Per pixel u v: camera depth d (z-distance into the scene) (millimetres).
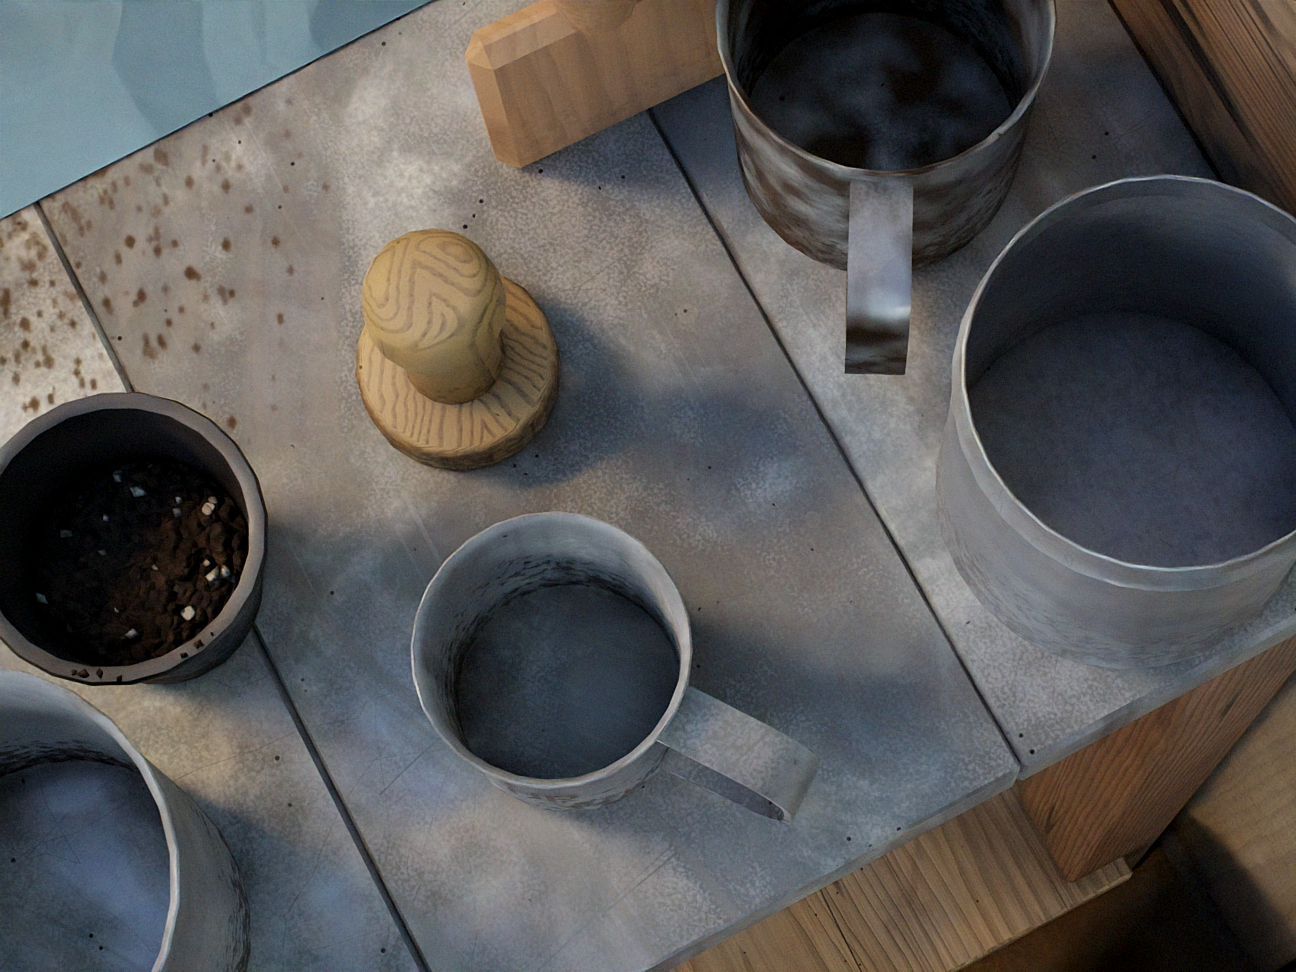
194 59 898
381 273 793
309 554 861
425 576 858
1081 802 1326
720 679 847
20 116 897
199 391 875
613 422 866
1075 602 781
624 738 842
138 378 877
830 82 885
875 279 788
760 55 874
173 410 805
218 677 854
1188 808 1613
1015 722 840
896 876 1489
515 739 844
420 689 781
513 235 881
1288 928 1523
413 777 844
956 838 1492
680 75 871
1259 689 1073
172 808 746
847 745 841
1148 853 1684
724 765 780
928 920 1483
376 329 793
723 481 861
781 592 852
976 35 876
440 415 848
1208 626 805
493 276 795
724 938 853
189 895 743
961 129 880
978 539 801
